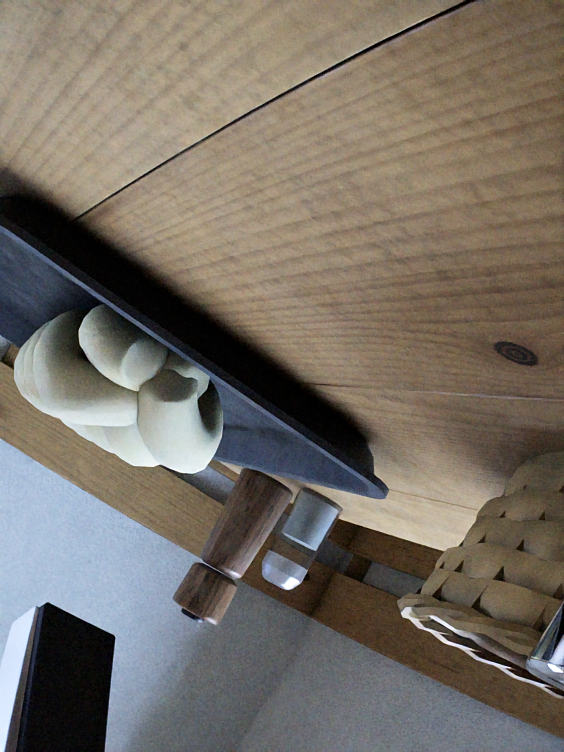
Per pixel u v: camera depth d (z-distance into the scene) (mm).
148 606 1341
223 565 692
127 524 1319
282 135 180
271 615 1469
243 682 1443
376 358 288
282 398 371
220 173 215
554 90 120
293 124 173
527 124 132
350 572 1490
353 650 1373
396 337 260
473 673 1094
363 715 1255
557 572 229
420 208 179
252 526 701
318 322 285
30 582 1232
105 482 1260
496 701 1029
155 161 228
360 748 1211
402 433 361
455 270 198
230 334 358
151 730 1347
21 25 185
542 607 221
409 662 1206
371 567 1474
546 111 126
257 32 147
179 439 385
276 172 199
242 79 166
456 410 294
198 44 160
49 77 208
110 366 367
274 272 263
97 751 73
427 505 478
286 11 136
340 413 385
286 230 228
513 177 149
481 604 240
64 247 321
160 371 375
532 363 222
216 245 267
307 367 343
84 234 332
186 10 150
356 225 203
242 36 150
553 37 109
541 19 107
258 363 371
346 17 130
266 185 208
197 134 200
